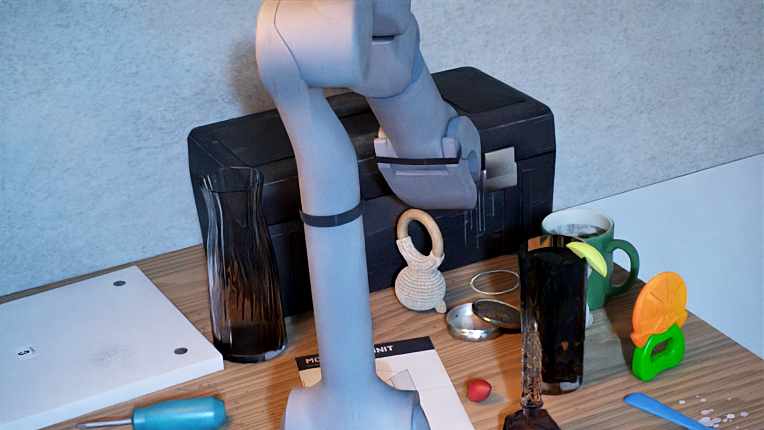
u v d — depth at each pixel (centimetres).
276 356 150.1
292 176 150.9
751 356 143.6
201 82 171.0
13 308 159.9
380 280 161.4
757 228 221.0
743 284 221.8
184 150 173.4
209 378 146.7
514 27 188.8
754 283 222.8
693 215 214.8
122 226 173.4
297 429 113.9
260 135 160.2
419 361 146.8
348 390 111.7
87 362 147.6
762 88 214.0
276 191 150.4
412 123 130.7
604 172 205.5
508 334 151.2
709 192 215.4
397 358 147.7
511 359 146.4
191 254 174.1
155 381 144.5
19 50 158.9
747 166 217.8
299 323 156.4
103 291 162.5
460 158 135.4
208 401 136.8
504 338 150.5
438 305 155.7
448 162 134.4
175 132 171.9
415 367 145.8
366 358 111.0
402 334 152.7
